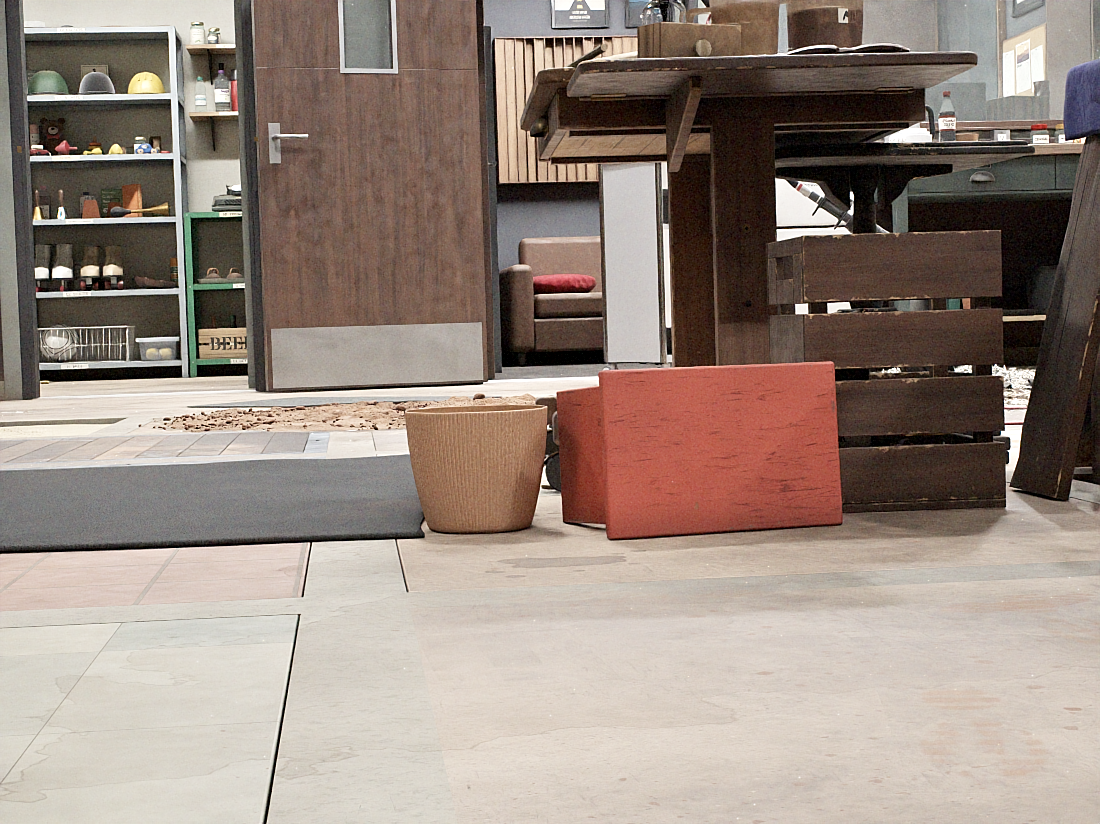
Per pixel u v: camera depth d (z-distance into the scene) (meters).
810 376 2.203
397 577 1.876
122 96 10.010
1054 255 7.856
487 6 11.069
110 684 1.351
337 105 7.299
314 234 7.292
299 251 7.276
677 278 3.261
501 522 2.235
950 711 1.175
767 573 1.823
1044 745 1.077
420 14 7.386
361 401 5.701
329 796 1.010
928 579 1.750
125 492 2.899
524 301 10.244
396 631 1.546
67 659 1.461
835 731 1.129
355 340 7.357
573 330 10.302
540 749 1.105
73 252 10.475
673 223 3.256
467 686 1.303
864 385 2.336
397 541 2.191
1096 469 2.617
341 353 7.342
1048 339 2.538
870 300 2.332
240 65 7.600
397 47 7.363
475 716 1.203
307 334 7.297
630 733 1.141
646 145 3.043
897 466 2.343
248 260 7.641
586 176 11.093
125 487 2.992
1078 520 2.189
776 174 3.032
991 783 0.995
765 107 2.729
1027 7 10.005
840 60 2.406
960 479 2.350
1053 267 7.379
